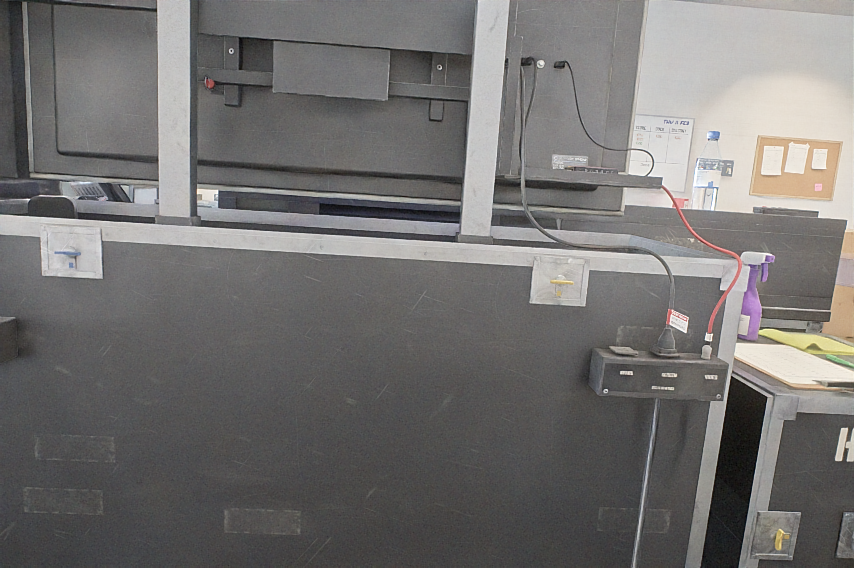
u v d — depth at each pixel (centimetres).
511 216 166.8
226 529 109.6
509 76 108.3
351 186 123.6
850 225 638.8
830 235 165.1
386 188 123.9
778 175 624.8
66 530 108.3
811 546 113.9
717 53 601.9
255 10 104.5
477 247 103.1
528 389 107.5
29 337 101.9
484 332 105.3
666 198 625.0
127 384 104.1
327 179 123.1
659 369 101.6
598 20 117.1
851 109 617.5
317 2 104.7
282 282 102.2
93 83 115.0
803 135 619.9
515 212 160.2
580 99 119.5
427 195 124.6
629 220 161.9
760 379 117.3
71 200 140.6
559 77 118.6
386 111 118.3
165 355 103.5
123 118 116.3
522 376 107.0
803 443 110.1
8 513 107.2
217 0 103.9
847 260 341.4
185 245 100.4
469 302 104.3
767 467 110.4
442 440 108.5
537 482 110.7
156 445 106.2
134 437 105.8
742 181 625.4
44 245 99.0
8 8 112.9
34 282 100.4
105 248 99.9
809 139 619.1
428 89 113.4
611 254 104.4
